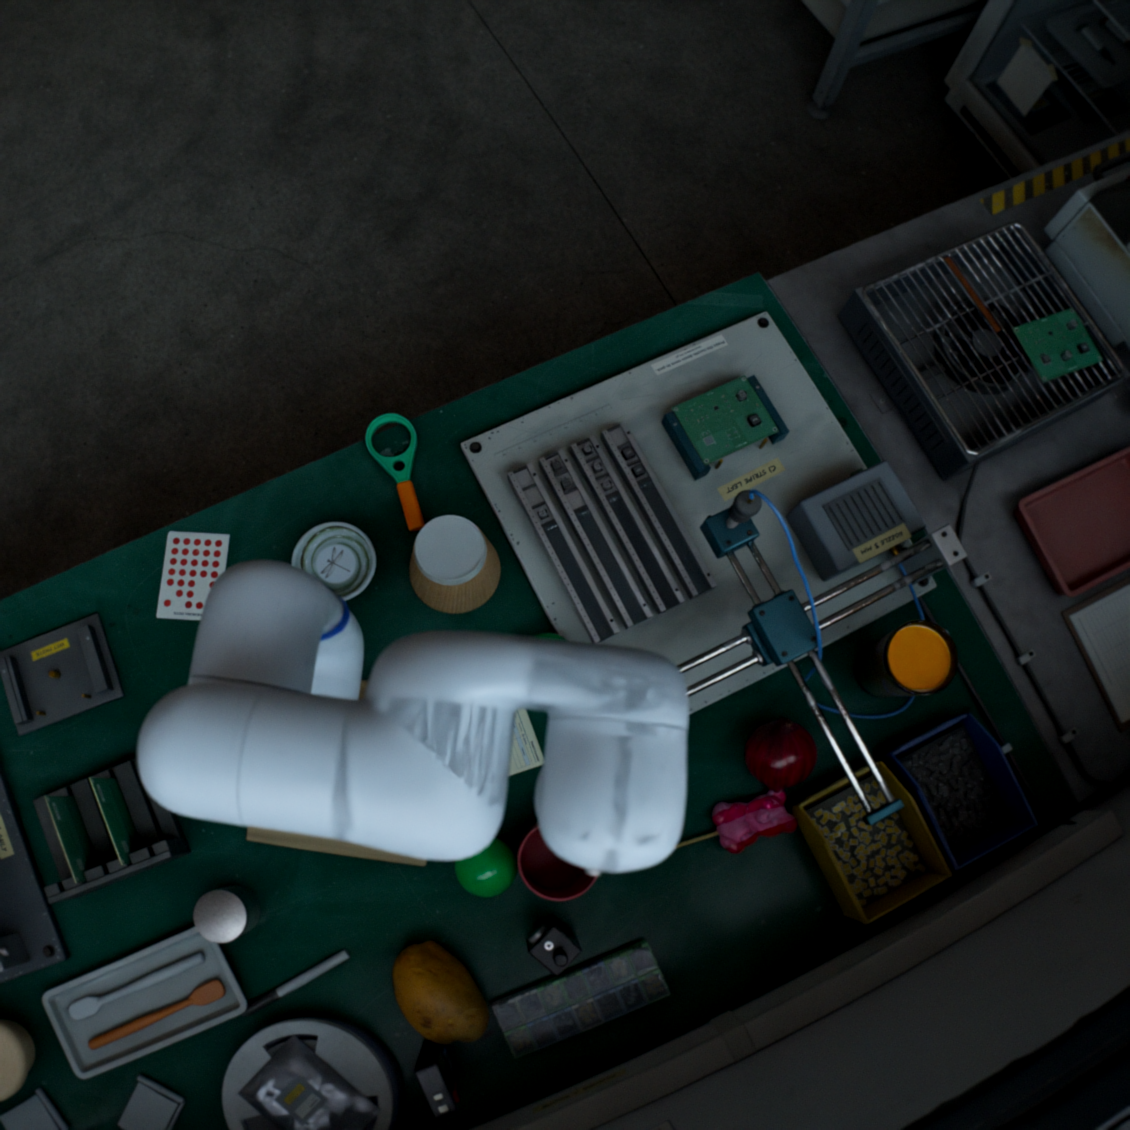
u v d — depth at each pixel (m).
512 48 2.292
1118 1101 0.469
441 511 1.128
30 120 2.336
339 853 1.001
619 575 1.054
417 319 2.062
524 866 0.991
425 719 0.485
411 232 2.134
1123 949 0.633
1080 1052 0.533
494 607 1.088
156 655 1.096
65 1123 0.923
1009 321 1.109
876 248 1.247
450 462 1.147
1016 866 0.874
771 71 2.224
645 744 0.477
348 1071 0.903
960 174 2.098
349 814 0.480
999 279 1.129
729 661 1.035
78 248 2.189
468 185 2.165
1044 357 1.084
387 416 1.160
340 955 0.966
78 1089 0.940
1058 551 1.093
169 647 1.098
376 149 2.216
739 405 1.101
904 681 0.921
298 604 0.615
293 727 0.494
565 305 2.049
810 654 0.909
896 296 1.203
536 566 1.085
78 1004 0.960
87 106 2.334
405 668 0.501
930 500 1.130
